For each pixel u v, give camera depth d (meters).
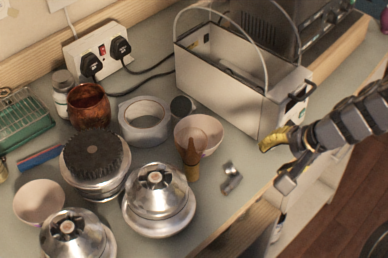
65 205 0.794
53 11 1.043
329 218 1.603
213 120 0.854
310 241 1.542
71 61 0.988
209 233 0.711
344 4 0.928
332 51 0.923
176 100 0.882
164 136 0.879
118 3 1.159
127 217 0.723
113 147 0.742
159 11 1.272
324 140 0.522
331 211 1.627
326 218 1.606
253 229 1.055
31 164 0.867
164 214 0.669
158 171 0.710
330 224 1.580
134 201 0.677
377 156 1.789
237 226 1.070
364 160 1.789
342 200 1.655
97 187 0.713
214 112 0.932
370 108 0.423
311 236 1.558
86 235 0.621
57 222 0.682
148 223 0.690
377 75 1.119
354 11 1.032
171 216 0.677
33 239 0.742
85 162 0.724
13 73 1.040
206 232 0.714
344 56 0.994
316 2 0.841
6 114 1.006
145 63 1.092
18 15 0.999
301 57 0.918
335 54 0.928
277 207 1.090
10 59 1.023
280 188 0.508
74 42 1.007
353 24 0.990
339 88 0.934
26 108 1.014
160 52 1.119
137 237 0.724
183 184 0.686
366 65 0.980
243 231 1.056
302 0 0.794
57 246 0.612
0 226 0.770
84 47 0.987
